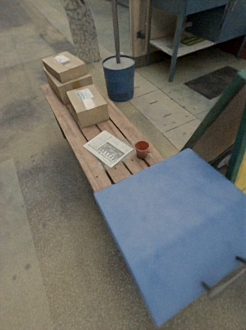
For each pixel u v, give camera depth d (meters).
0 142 1.578
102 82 2.125
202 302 0.827
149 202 0.416
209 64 2.249
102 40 2.972
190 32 2.163
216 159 1.068
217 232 0.368
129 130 0.907
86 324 0.804
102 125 0.943
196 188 0.429
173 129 1.556
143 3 1.764
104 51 2.689
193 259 0.345
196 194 0.418
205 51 2.486
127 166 0.769
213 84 1.957
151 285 0.322
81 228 1.070
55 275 0.927
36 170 1.362
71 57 1.062
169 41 2.054
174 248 0.349
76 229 1.068
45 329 0.803
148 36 2.056
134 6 1.805
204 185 0.432
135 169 0.756
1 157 1.466
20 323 0.821
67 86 1.006
